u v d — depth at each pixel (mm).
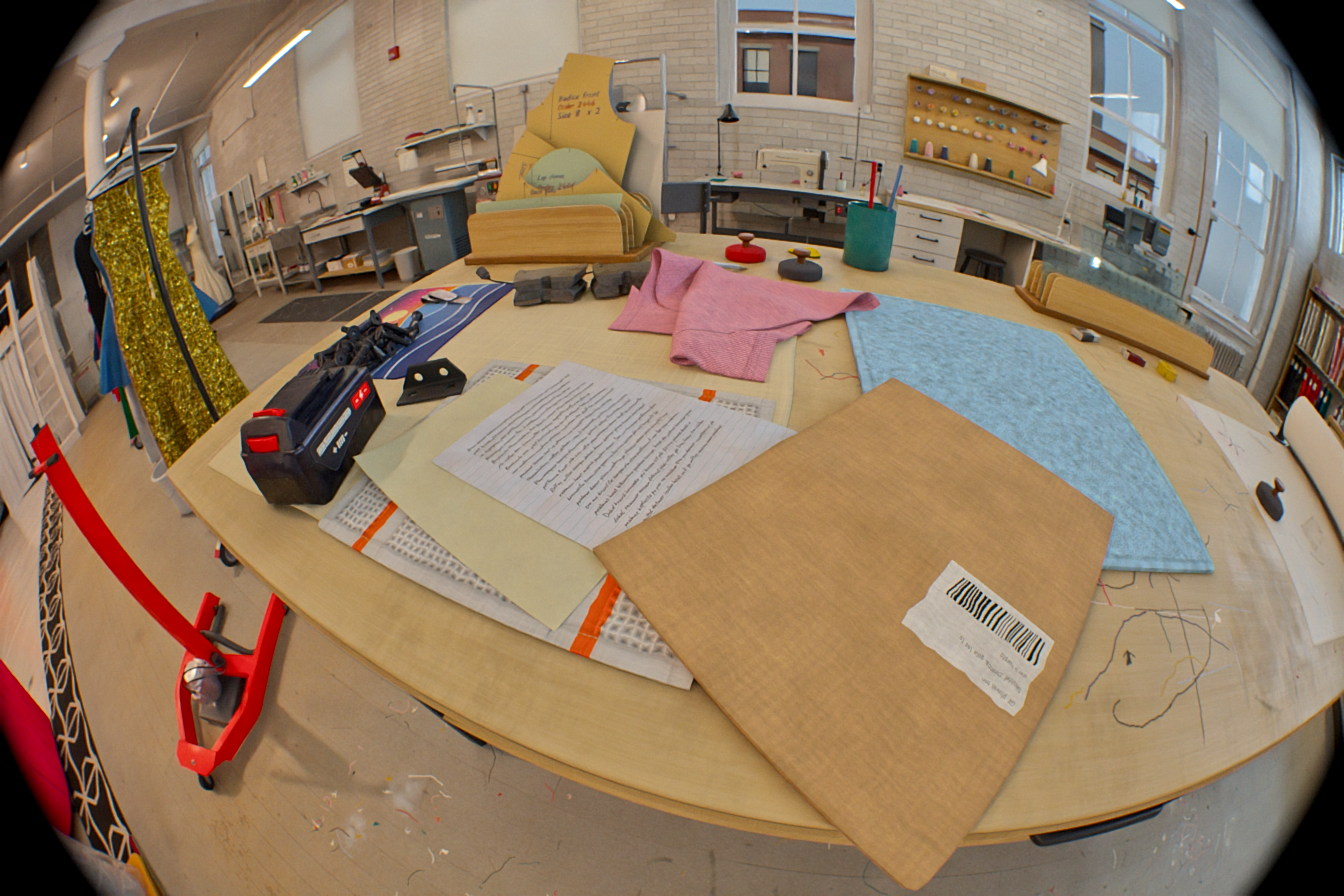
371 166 3556
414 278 3812
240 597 1088
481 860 644
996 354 403
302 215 4162
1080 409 324
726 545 225
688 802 137
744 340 387
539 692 171
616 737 157
